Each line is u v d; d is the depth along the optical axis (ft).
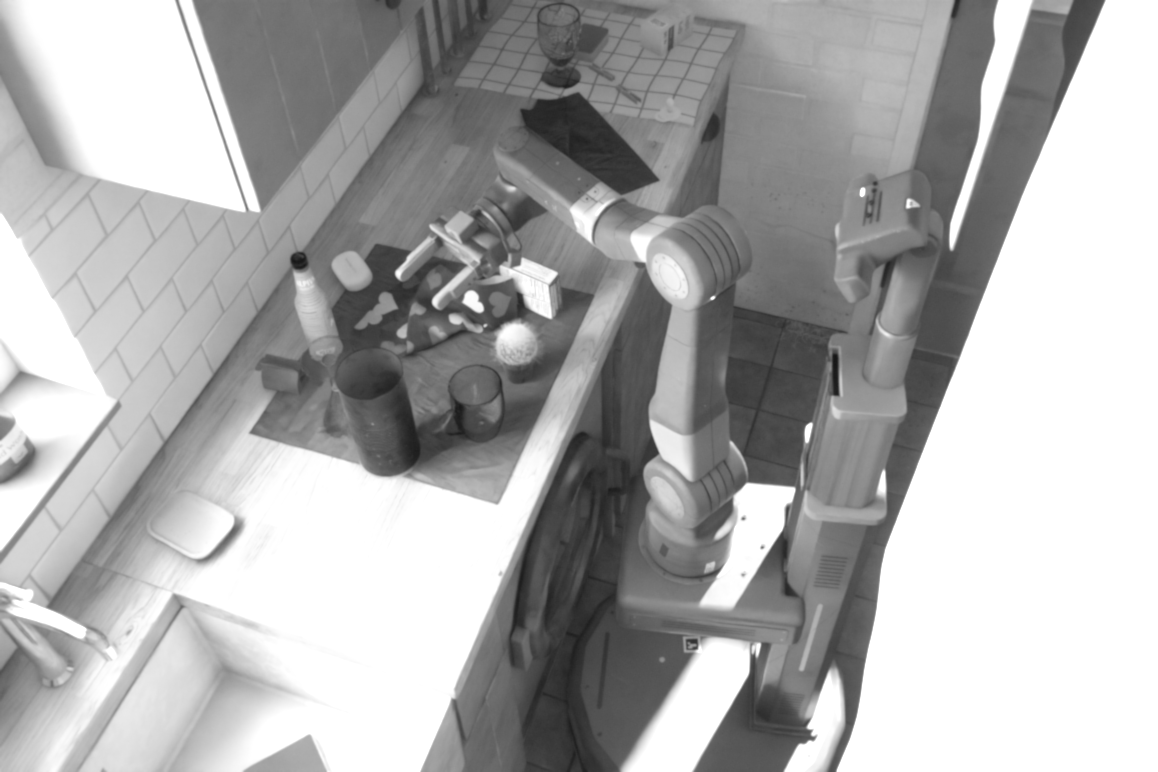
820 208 9.171
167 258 5.478
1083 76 0.998
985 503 0.866
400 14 5.010
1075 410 0.685
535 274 6.124
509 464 5.659
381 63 7.143
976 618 0.821
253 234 6.176
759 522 5.920
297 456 5.755
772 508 5.973
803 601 5.633
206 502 5.516
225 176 4.195
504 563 5.293
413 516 5.486
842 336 4.802
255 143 4.141
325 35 4.433
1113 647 0.502
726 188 9.371
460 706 5.410
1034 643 0.654
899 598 1.400
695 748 6.872
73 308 4.911
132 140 4.232
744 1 8.020
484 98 7.683
